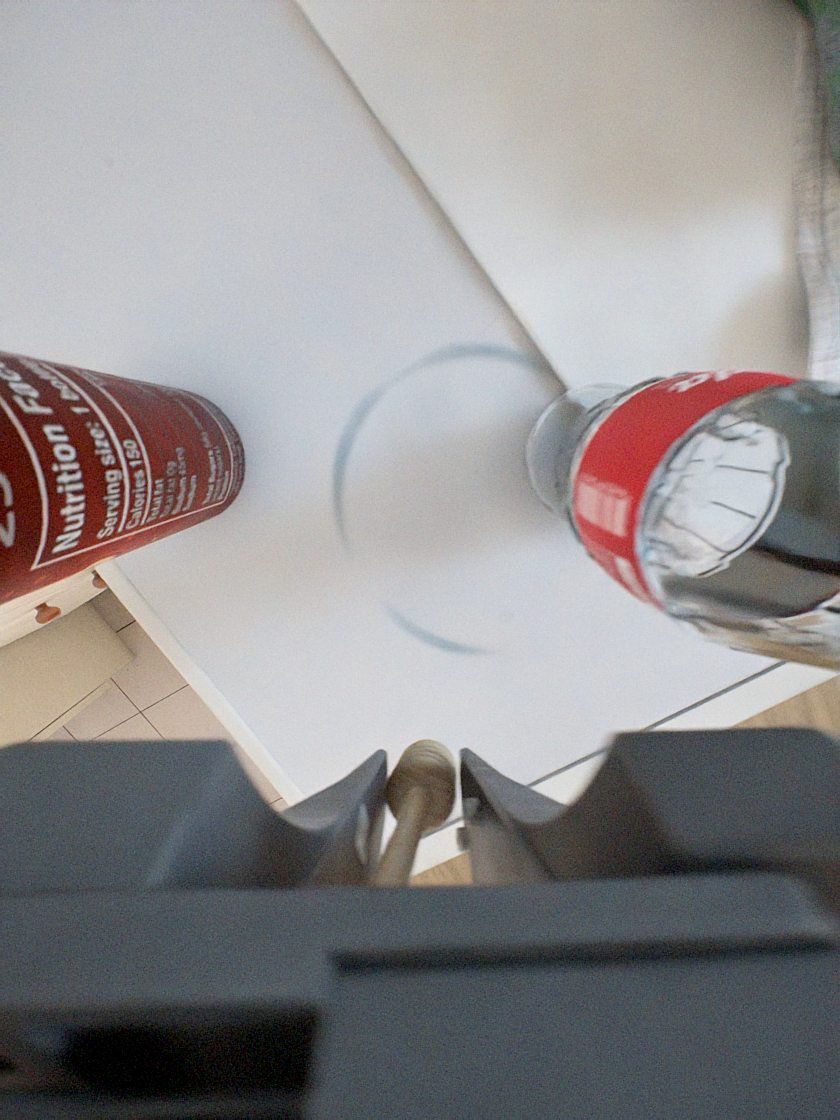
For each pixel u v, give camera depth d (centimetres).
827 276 15.7
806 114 15.0
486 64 14.7
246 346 17.1
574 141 15.3
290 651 20.6
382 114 15.0
